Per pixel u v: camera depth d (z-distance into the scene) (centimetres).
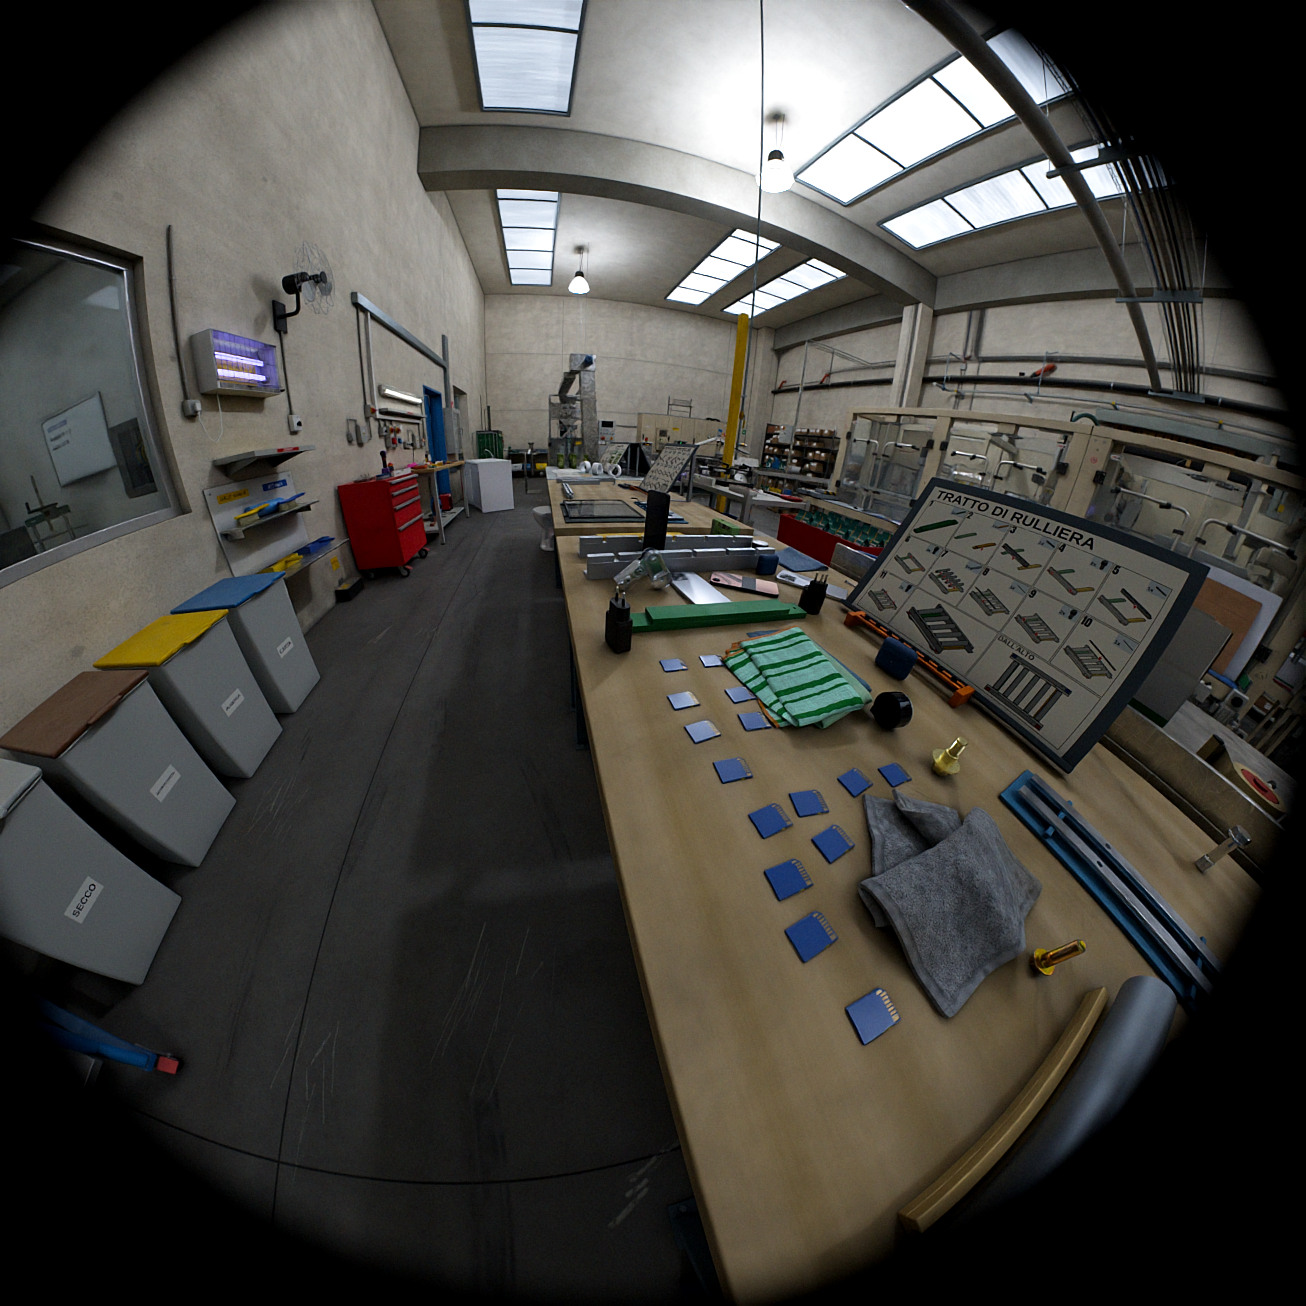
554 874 84.3
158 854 51.5
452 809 99.6
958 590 40.6
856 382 684.7
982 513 39.3
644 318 876.1
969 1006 9.0
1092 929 8.8
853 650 46.2
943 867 15.4
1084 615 23.7
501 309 787.2
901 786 24.9
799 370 889.2
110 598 60.3
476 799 104.3
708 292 726.6
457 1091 34.7
